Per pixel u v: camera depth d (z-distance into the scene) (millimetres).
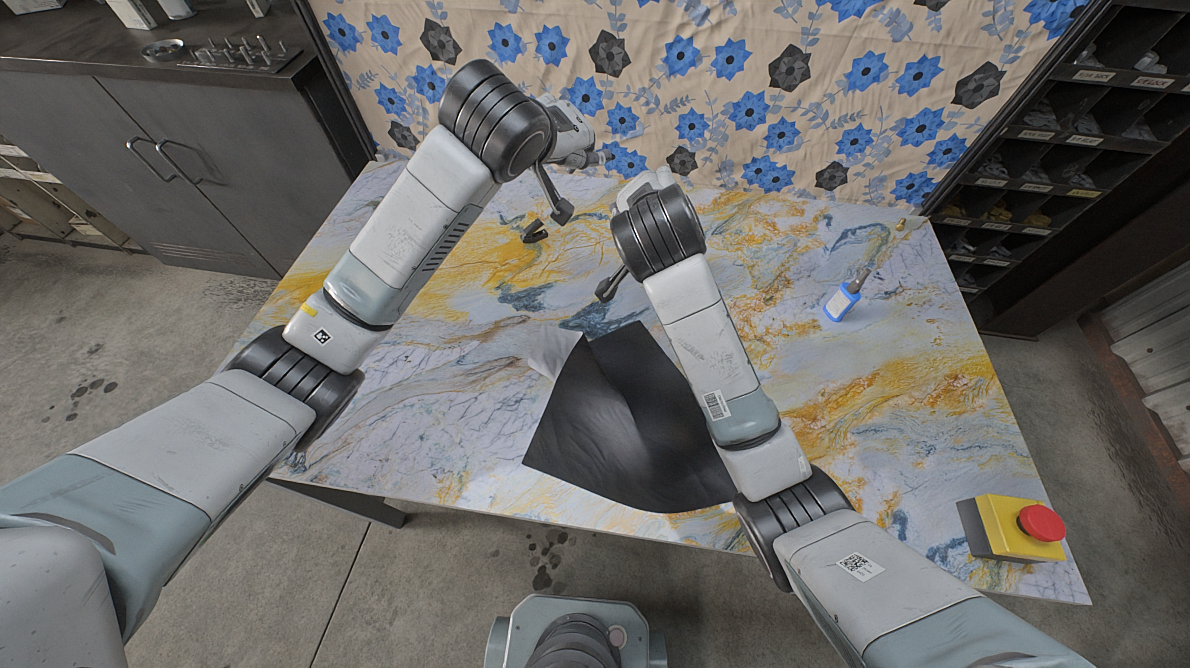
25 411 1386
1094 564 1158
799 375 636
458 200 335
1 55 929
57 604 139
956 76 641
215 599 1099
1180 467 1261
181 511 204
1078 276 1303
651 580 1135
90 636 151
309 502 1237
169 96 969
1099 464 1316
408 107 823
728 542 508
